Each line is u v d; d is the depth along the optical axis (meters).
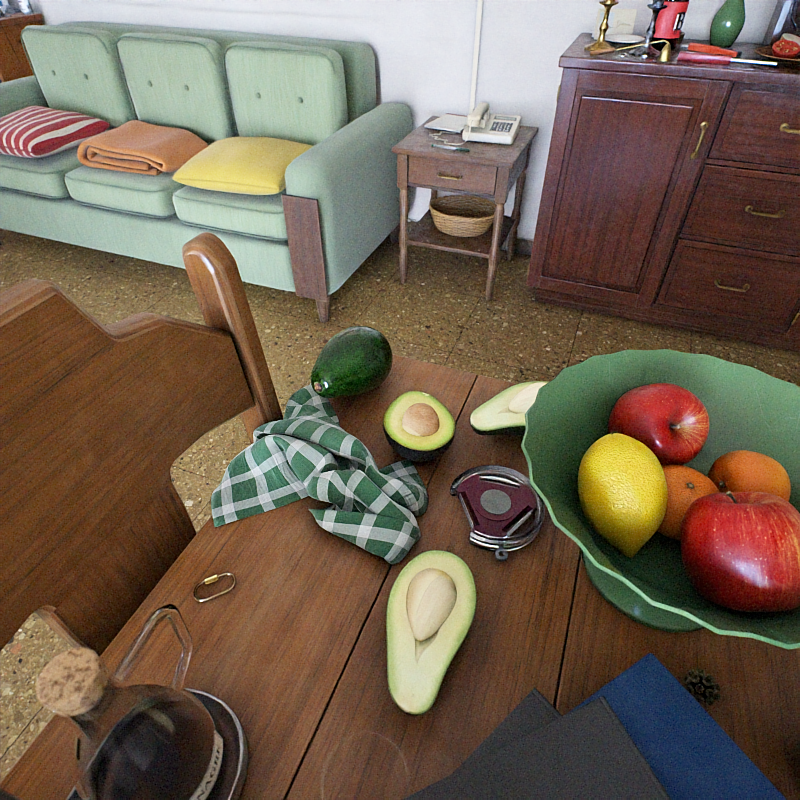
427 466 0.567
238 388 0.557
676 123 1.617
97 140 2.072
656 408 0.423
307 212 1.752
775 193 1.645
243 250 1.989
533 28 1.977
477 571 0.477
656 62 1.538
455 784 0.295
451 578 0.431
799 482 0.433
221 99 2.183
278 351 1.958
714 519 0.348
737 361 1.922
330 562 0.483
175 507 0.507
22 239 2.612
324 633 0.436
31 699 1.096
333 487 0.494
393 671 0.378
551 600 0.457
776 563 0.328
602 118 1.678
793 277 1.770
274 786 0.360
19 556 0.367
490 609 0.451
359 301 2.209
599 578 0.465
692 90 1.553
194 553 0.490
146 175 2.080
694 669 0.416
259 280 2.053
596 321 2.106
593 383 0.480
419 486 0.535
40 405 0.362
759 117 1.545
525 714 0.329
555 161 1.802
